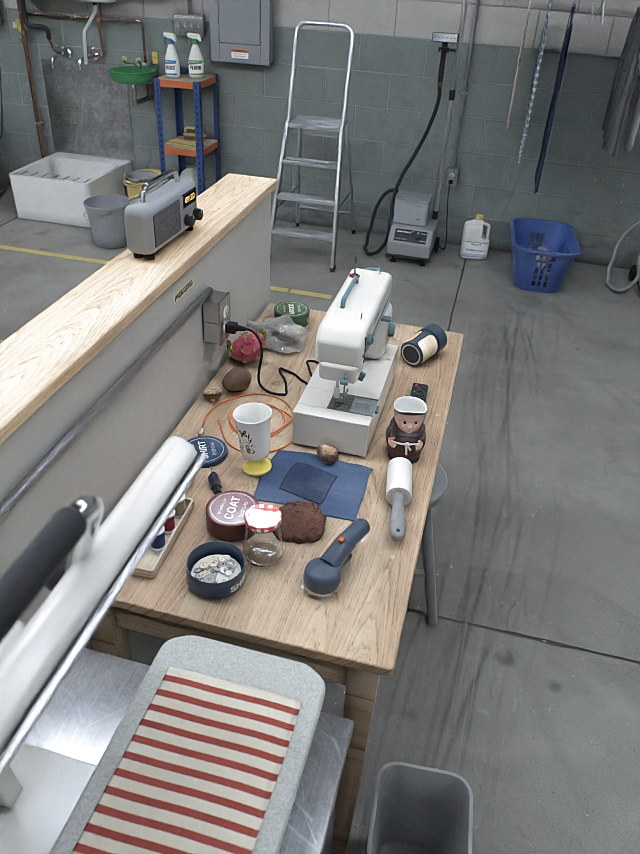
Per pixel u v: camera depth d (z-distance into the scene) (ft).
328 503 4.723
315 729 3.461
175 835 2.692
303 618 3.936
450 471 9.062
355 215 15.866
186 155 15.015
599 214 14.493
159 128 14.829
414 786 4.944
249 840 2.688
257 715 3.122
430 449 5.269
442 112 14.202
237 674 3.302
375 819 4.610
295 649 3.801
